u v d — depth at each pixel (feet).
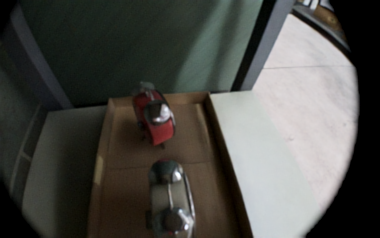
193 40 1.555
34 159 1.043
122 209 0.862
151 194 0.585
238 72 1.522
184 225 0.493
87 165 1.044
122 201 0.890
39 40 1.280
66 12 1.170
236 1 1.325
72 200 0.894
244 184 0.988
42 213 0.823
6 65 1.038
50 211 0.839
